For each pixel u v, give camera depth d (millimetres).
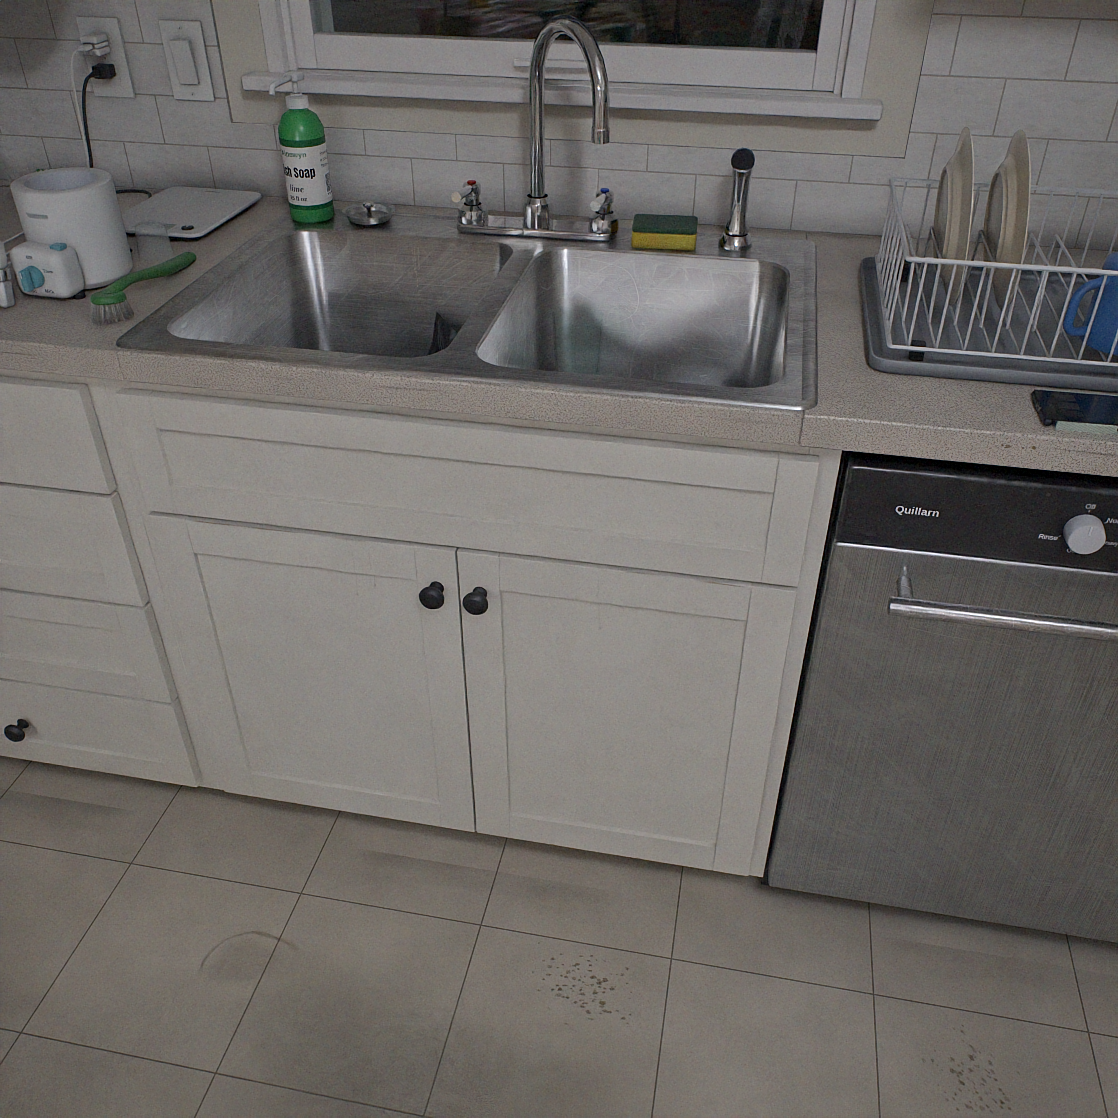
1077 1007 1537
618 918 1659
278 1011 1528
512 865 1742
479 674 1441
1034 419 1102
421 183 1673
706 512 1227
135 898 1687
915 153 1504
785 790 1463
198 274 1442
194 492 1353
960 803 1404
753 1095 1430
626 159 1589
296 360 1208
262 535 1372
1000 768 1354
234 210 1618
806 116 1477
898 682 1305
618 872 1731
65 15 1629
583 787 1546
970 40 1410
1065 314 1211
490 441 1219
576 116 1574
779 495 1185
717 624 1319
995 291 1276
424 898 1688
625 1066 1463
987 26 1396
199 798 1859
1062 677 1252
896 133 1501
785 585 1256
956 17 1397
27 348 1258
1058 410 1097
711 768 1470
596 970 1584
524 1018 1521
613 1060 1470
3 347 1265
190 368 1229
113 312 1284
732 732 1411
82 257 1352
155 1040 1492
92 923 1649
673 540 1255
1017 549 1159
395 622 1426
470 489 1274
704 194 1596
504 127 1604
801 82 1514
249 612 1470
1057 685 1260
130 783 1887
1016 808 1389
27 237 1350
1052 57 1402
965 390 1157
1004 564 1178
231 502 1351
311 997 1547
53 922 1650
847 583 1234
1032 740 1317
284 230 1589
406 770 1603
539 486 1252
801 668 1350
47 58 1674
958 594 1213
